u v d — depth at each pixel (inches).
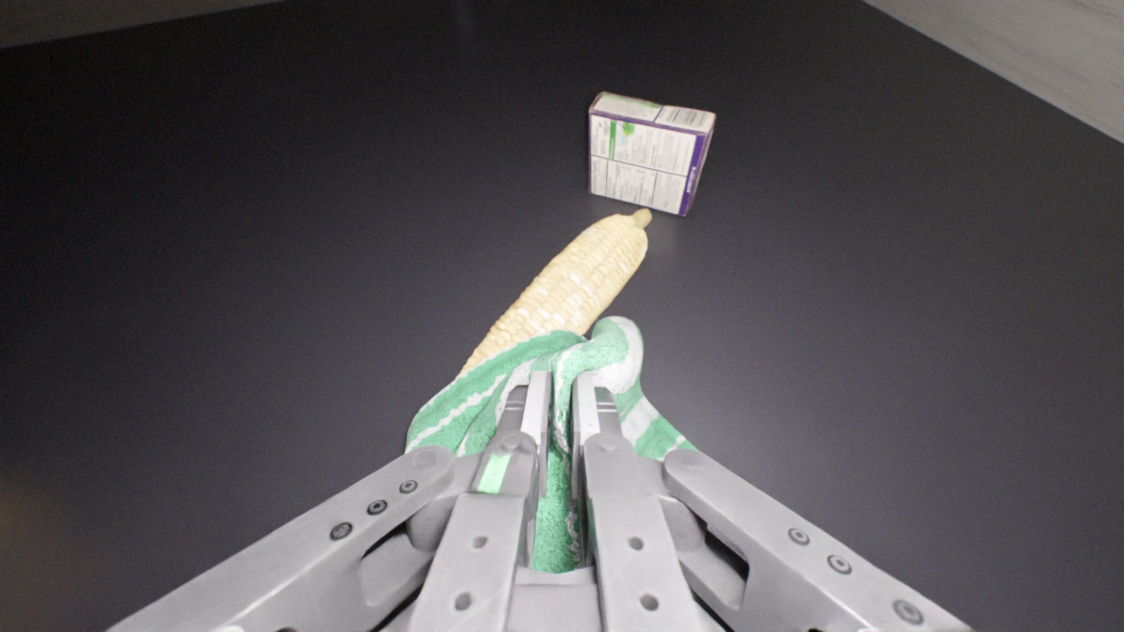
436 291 11.04
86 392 9.81
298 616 2.36
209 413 9.37
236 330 10.62
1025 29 16.74
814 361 9.43
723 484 3.13
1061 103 16.35
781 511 2.88
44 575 7.71
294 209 13.13
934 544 7.36
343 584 2.58
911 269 10.76
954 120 14.20
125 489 8.52
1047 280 10.38
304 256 11.97
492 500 2.65
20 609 7.42
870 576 2.41
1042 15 16.16
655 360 9.62
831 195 12.42
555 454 5.79
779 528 2.73
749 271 10.95
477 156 14.25
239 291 11.34
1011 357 9.28
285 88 17.45
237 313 10.92
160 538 7.97
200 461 8.77
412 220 12.61
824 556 2.53
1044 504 7.64
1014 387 8.89
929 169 12.87
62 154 15.43
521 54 18.20
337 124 15.74
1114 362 9.11
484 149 14.45
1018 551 7.25
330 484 8.39
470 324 10.41
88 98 17.71
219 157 14.88
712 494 3.02
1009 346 9.43
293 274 11.60
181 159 14.92
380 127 15.50
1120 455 8.05
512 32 19.45
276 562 2.37
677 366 9.51
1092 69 15.30
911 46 17.11
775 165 13.30
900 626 2.13
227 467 8.68
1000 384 8.94
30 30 43.68
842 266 10.91
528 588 2.31
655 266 11.19
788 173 13.05
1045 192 12.10
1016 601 6.87
